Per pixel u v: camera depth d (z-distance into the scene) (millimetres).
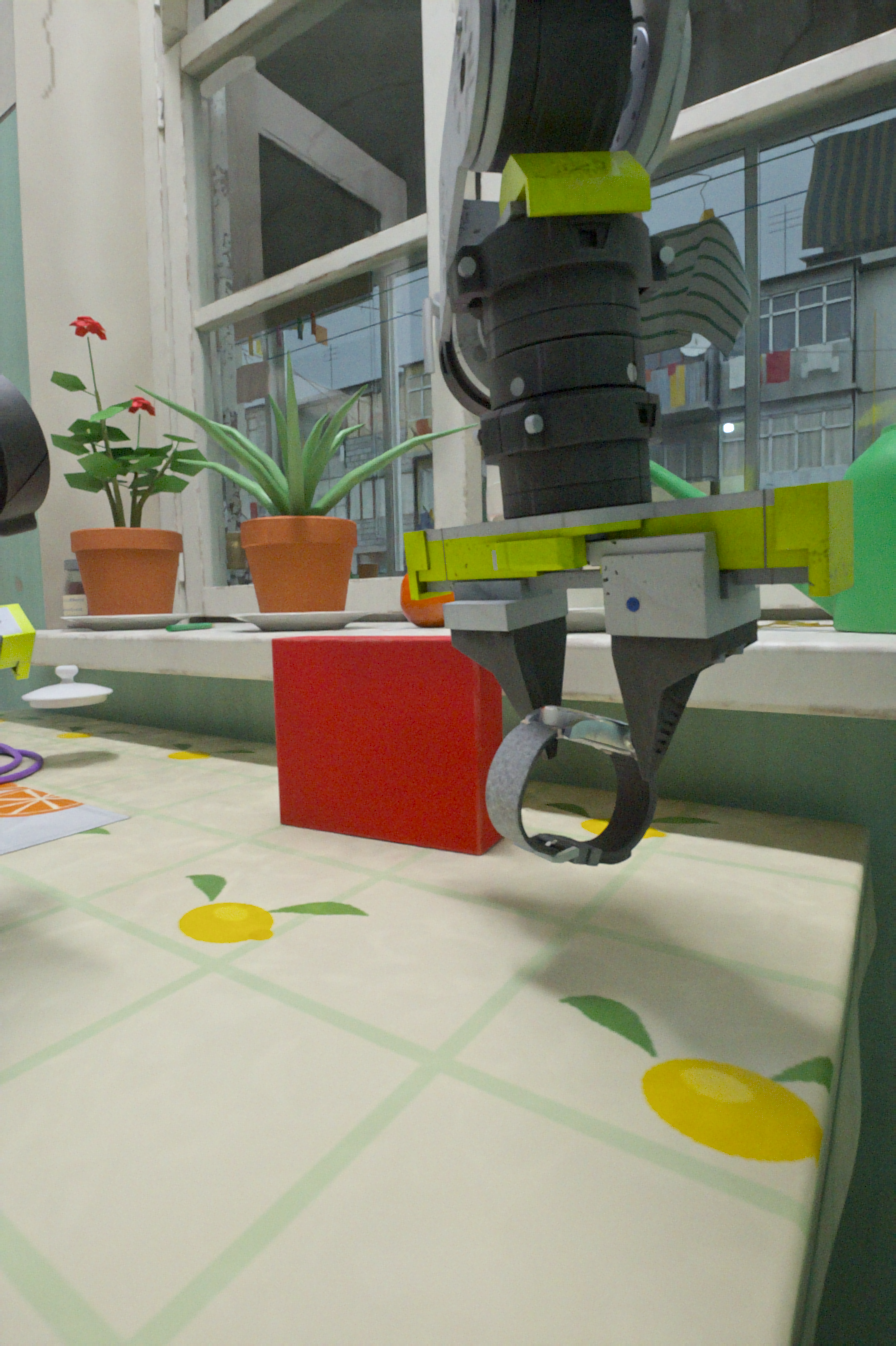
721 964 266
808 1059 209
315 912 321
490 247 224
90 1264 146
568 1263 145
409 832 407
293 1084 204
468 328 281
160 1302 138
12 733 818
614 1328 131
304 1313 136
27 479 270
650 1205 159
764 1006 237
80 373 1032
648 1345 128
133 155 1087
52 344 996
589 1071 207
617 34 209
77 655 770
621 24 208
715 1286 139
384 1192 165
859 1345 460
